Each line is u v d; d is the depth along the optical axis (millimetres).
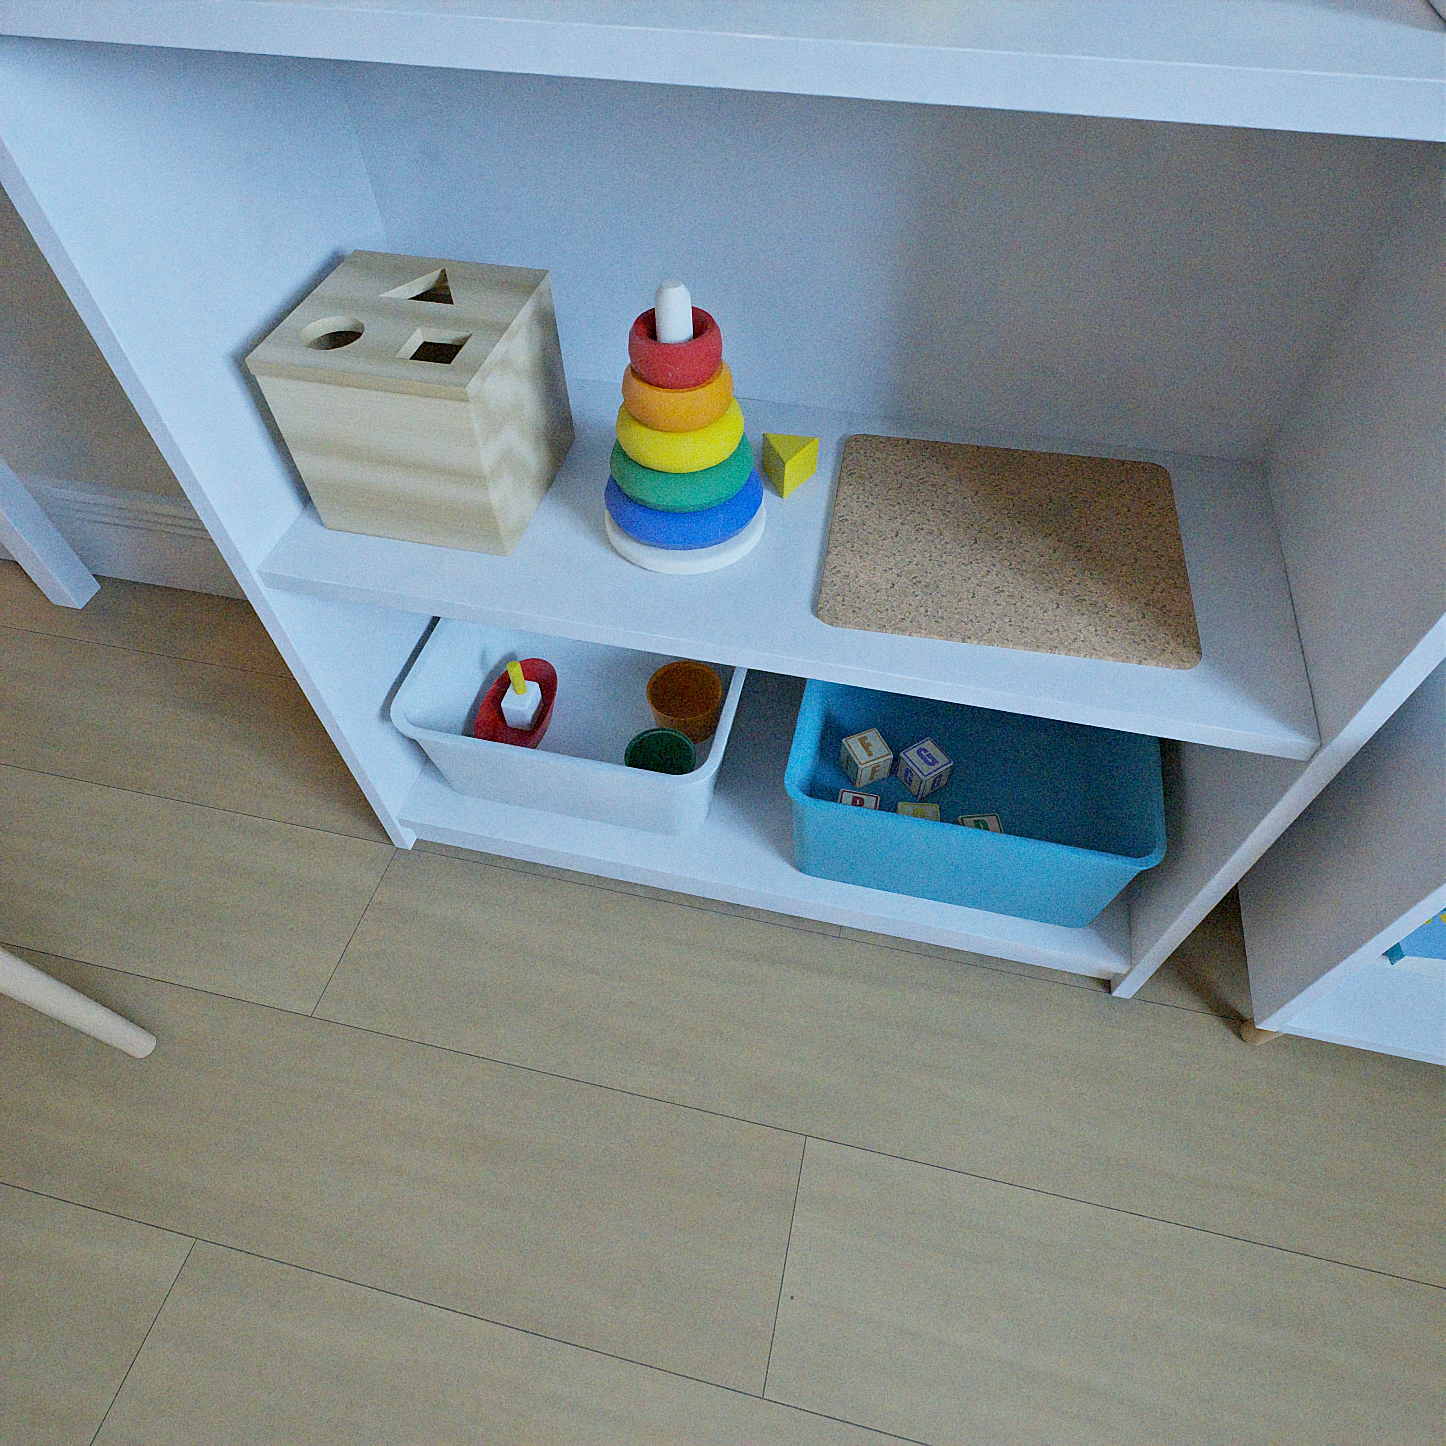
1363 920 608
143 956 903
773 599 636
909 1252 741
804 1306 719
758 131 621
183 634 1170
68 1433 675
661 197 670
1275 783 608
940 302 684
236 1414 681
